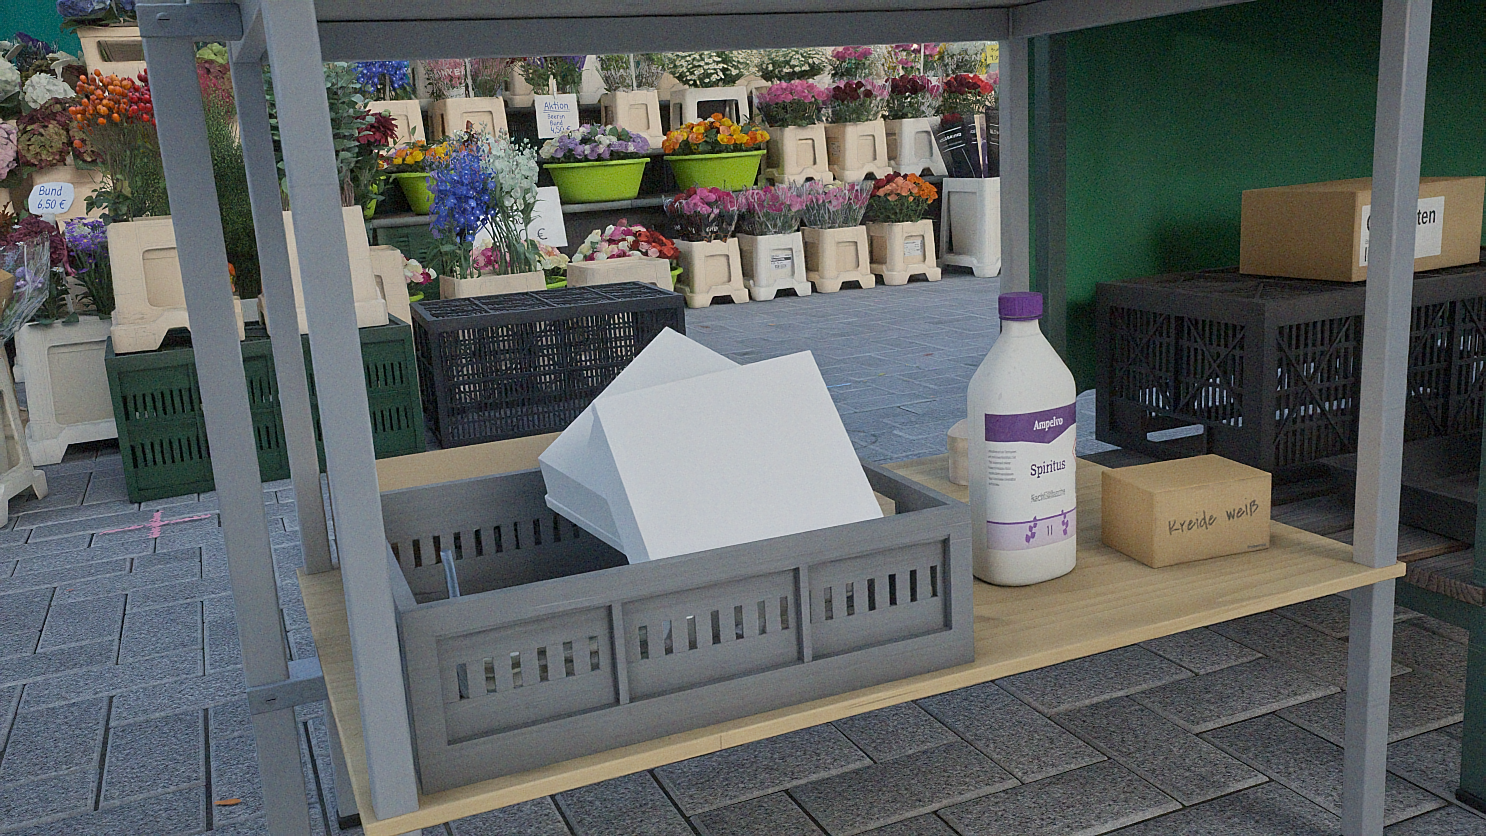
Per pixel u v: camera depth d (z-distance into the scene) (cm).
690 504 88.1
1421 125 99.2
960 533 90.0
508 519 107.1
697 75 574.4
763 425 92.3
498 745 79.5
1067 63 170.1
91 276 298.6
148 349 260.4
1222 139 183.3
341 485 71.3
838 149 572.3
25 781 143.2
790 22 131.3
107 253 310.9
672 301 300.0
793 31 131.6
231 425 94.9
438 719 77.7
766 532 88.3
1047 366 104.4
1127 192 178.6
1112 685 149.1
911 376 340.3
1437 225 160.2
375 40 115.7
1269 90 184.6
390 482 114.3
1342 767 128.5
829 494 90.7
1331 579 104.6
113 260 257.2
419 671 76.7
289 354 117.4
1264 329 143.7
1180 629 98.5
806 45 132.5
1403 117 98.3
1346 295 147.5
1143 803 123.5
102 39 487.5
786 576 86.1
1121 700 145.2
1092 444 258.7
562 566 109.7
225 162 305.5
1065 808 123.3
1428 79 196.5
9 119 459.8
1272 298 151.6
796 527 88.9
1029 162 171.4
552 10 115.9
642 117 578.9
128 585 207.7
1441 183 159.1
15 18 788.1
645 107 578.2
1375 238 101.8
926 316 445.9
